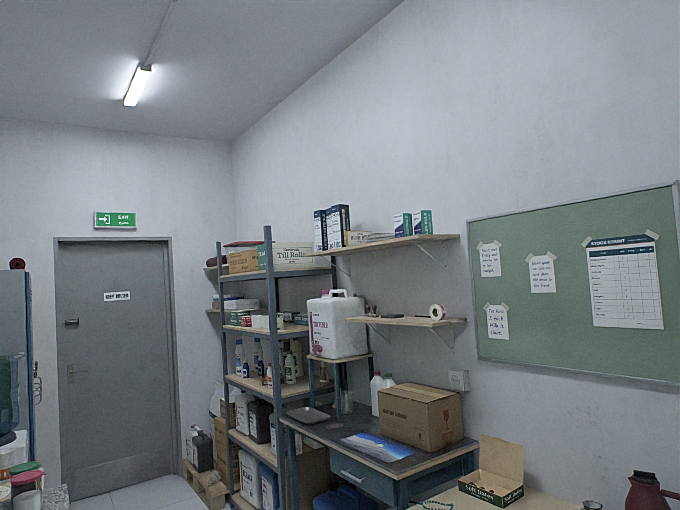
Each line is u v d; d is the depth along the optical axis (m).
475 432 2.003
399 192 2.381
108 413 3.725
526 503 1.658
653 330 1.398
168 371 4.012
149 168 3.969
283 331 2.658
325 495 2.488
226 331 3.263
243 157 4.154
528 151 1.752
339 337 2.469
